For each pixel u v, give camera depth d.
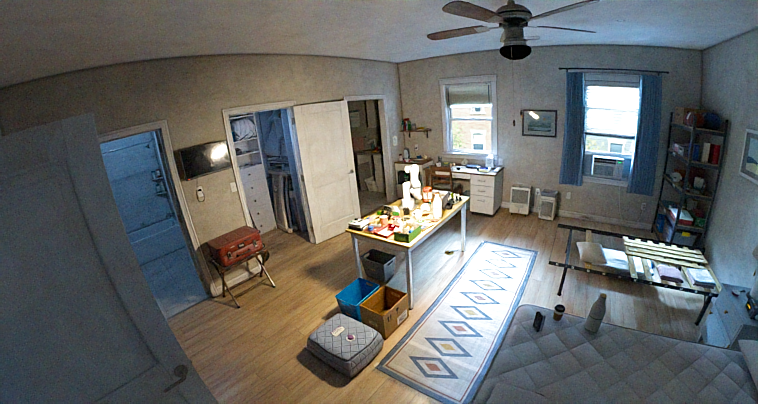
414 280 3.078
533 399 0.960
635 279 1.897
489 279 2.898
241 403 1.700
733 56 1.344
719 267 1.670
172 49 2.026
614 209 3.531
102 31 1.186
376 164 6.111
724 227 1.682
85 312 0.662
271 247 4.210
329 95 3.982
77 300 0.641
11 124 1.204
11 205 0.457
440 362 1.973
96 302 0.698
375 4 1.953
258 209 4.534
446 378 1.823
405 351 2.128
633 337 1.143
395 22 2.489
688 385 0.746
